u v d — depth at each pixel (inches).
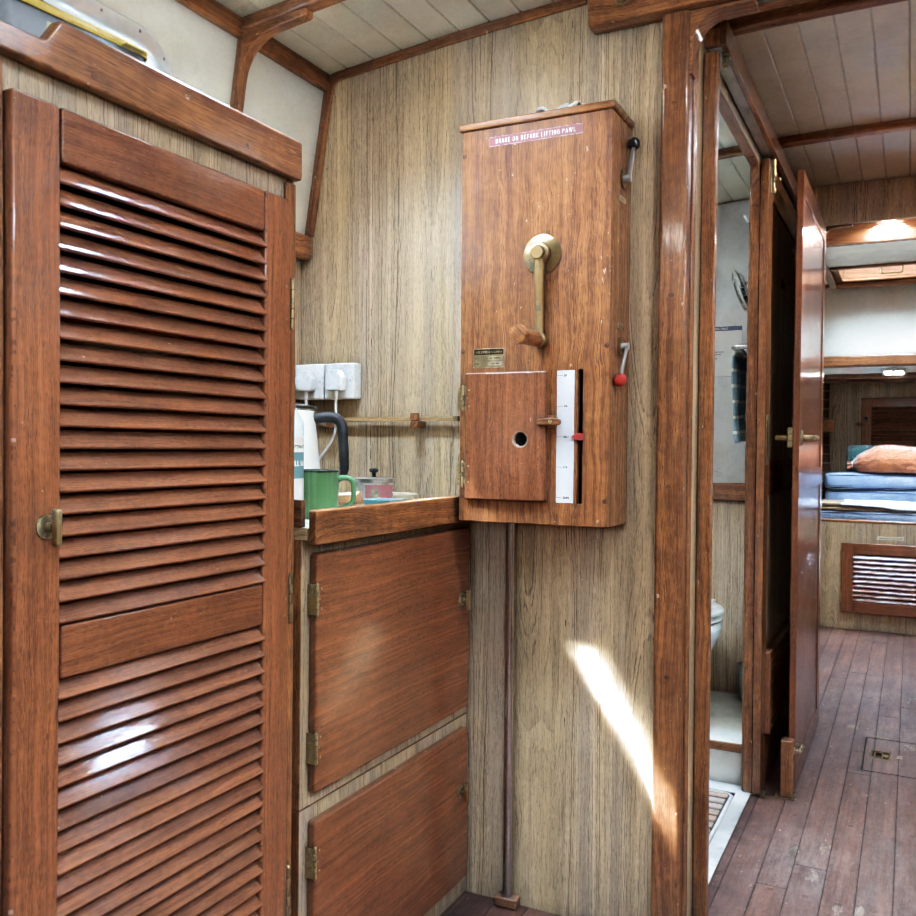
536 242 70.22
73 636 41.07
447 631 74.33
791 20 77.11
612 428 68.93
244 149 50.89
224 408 49.90
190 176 47.21
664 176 69.77
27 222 38.64
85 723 42.04
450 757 75.19
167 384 46.13
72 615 41.10
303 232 86.19
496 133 71.96
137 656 44.48
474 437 72.64
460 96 79.05
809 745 117.59
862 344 190.88
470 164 73.01
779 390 112.81
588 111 68.46
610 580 73.44
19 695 38.66
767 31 81.26
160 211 45.34
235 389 50.82
